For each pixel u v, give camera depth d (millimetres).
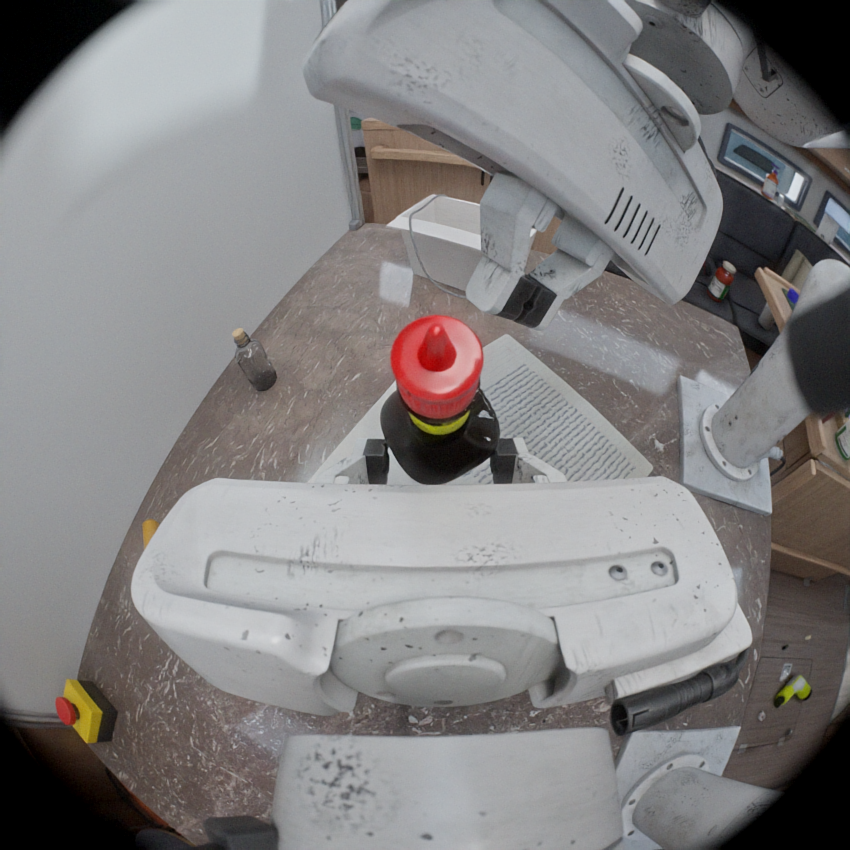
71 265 208
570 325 525
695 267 138
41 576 219
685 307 558
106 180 200
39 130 84
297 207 524
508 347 502
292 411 461
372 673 81
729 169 1067
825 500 445
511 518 111
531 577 93
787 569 840
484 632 68
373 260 630
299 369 498
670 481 122
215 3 139
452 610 68
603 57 55
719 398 430
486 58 51
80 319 244
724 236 1111
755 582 298
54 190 145
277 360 510
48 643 207
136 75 143
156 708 250
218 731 249
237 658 67
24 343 180
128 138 193
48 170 124
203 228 367
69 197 167
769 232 930
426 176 888
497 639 70
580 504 115
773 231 911
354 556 99
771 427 284
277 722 264
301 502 118
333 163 554
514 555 98
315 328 540
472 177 843
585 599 85
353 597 89
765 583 294
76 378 260
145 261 303
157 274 329
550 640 72
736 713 210
